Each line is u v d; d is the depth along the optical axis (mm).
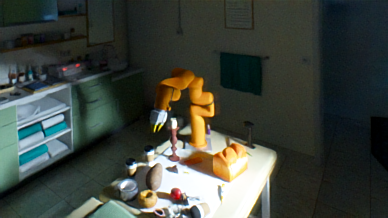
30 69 3019
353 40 3510
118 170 2754
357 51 3488
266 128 3058
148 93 4137
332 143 3132
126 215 1354
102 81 3236
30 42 3033
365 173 2612
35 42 3077
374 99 3400
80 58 3479
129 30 4339
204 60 3515
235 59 3168
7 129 2386
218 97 3412
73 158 2978
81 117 2996
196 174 1674
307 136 2803
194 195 1501
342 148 3029
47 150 2748
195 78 1826
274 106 2995
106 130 3276
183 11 3688
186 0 3652
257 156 1842
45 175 2708
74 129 2924
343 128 3460
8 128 2393
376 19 3358
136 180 1634
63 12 3278
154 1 3997
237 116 3265
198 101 1915
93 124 3124
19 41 3014
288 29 2877
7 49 2776
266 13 3011
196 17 3566
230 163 1603
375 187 2426
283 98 2934
